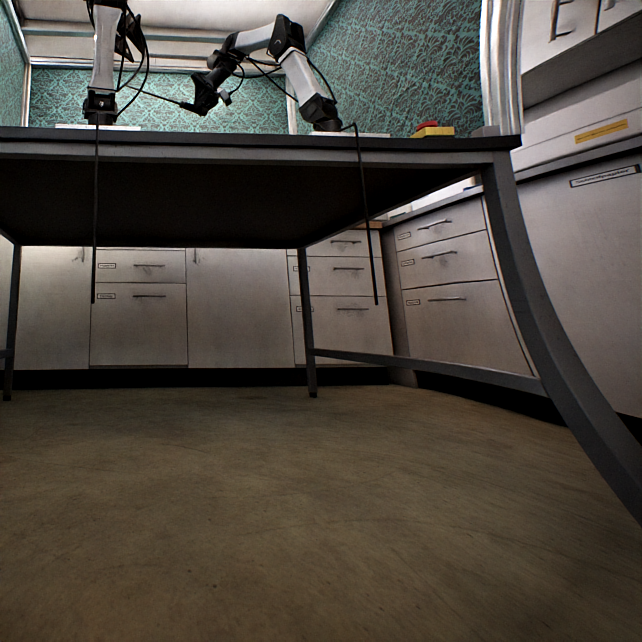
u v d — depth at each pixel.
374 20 1.446
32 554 0.557
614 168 1.447
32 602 0.480
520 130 0.953
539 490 0.951
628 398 1.447
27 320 2.028
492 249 1.688
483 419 1.492
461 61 1.098
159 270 2.137
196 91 1.414
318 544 0.591
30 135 0.881
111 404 1.624
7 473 0.850
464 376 1.011
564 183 1.519
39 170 1.056
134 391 1.953
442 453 1.046
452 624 0.523
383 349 2.150
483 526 0.735
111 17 0.967
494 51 0.995
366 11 1.495
